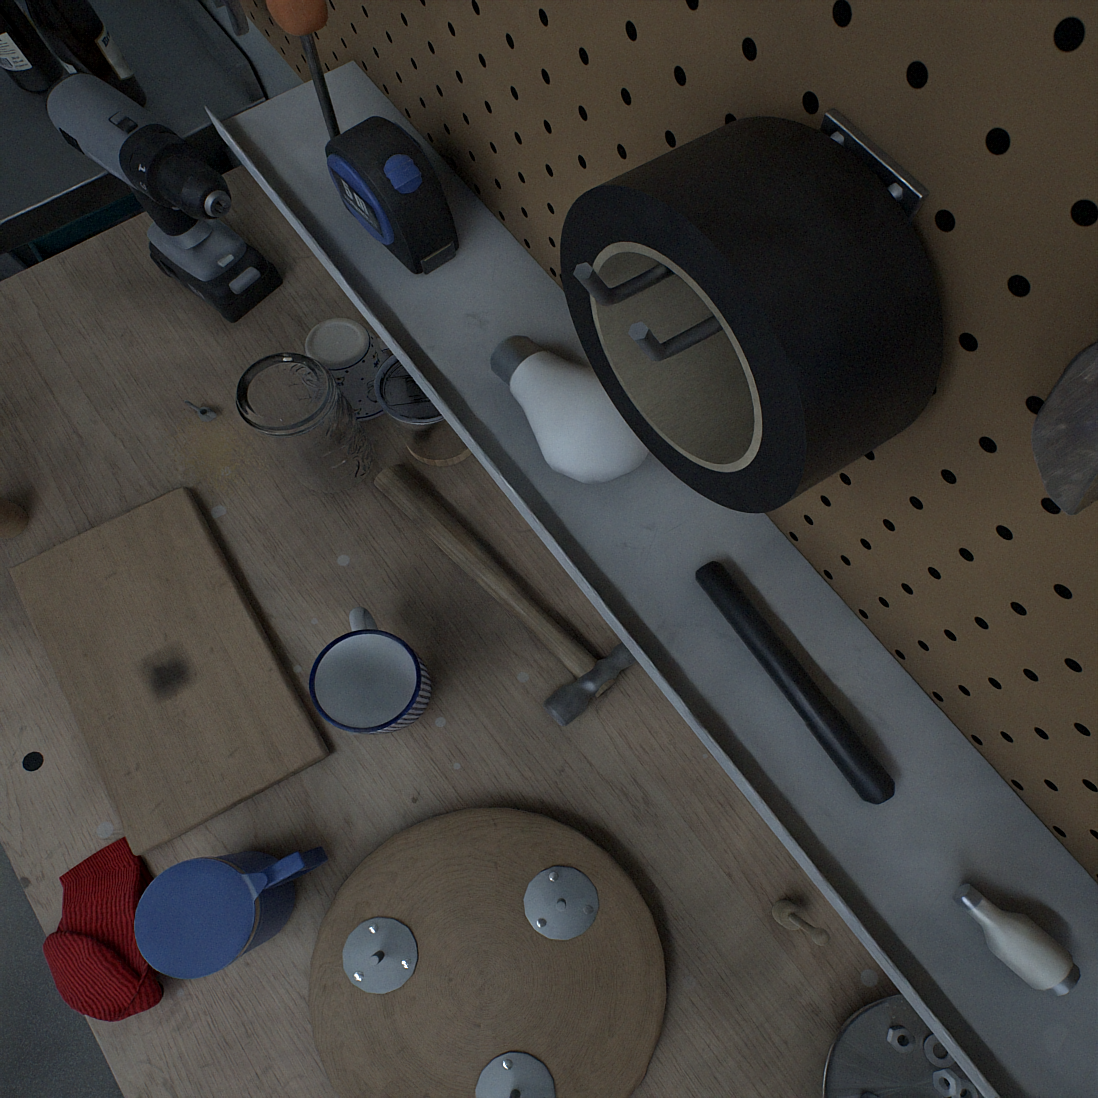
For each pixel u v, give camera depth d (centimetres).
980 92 16.7
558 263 42.0
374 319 41.8
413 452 76.9
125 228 88.6
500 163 40.2
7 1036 140.8
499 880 63.5
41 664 72.9
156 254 82.2
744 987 63.3
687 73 24.1
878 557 32.5
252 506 77.5
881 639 37.0
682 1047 62.1
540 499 39.8
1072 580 23.5
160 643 71.5
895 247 19.3
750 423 26.9
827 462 21.7
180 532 74.9
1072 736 28.5
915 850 34.2
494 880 63.5
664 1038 62.3
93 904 64.9
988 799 34.8
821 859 34.2
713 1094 61.0
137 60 93.9
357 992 61.1
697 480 27.3
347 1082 59.2
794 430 20.4
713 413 27.6
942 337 20.7
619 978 61.1
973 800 34.8
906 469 27.2
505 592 71.9
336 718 60.6
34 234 90.1
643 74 25.9
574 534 39.2
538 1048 59.7
